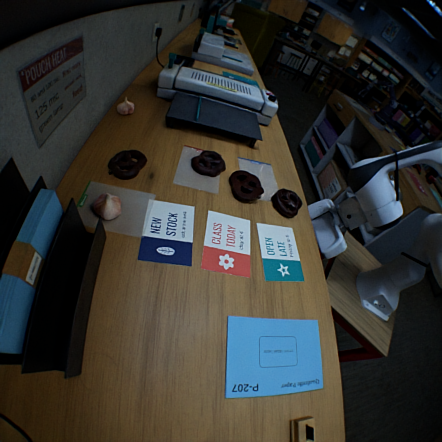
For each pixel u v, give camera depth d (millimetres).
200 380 292
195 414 259
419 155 343
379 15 4027
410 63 5014
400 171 1150
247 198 511
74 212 292
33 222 206
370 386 1172
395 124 1500
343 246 538
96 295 316
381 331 633
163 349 304
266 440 254
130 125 571
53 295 238
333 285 687
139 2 502
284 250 480
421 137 2475
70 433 188
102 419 217
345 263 761
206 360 312
